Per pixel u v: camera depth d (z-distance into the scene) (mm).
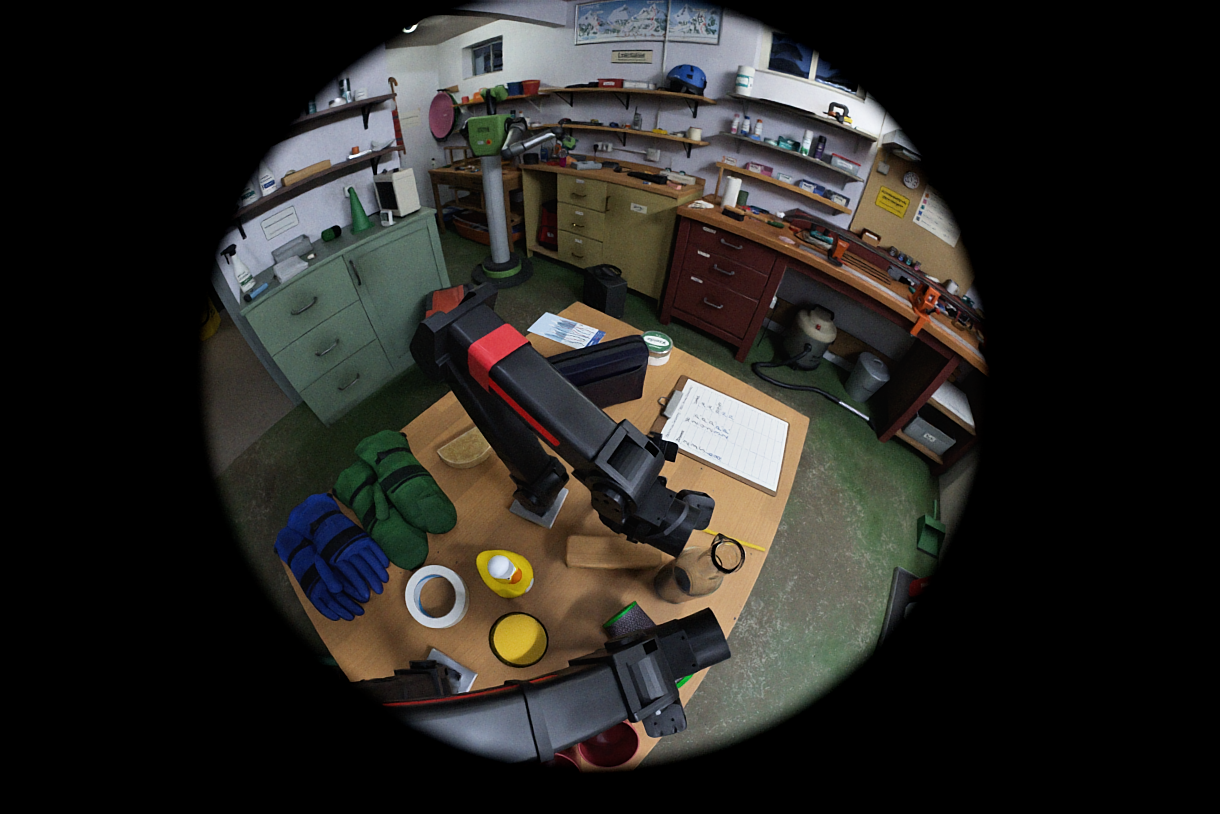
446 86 2544
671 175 1951
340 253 1136
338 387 1433
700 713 724
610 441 293
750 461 653
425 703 104
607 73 1742
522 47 1864
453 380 369
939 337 1017
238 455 1244
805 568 1101
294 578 394
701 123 1671
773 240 1392
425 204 3469
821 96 1110
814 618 935
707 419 731
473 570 482
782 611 981
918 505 1237
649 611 449
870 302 1257
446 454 610
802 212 1579
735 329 1901
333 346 1285
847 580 1028
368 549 449
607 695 153
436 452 640
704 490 610
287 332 1071
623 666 174
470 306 296
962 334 1029
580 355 634
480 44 2084
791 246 1368
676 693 172
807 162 1432
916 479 1359
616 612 448
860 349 1837
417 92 2460
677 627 250
